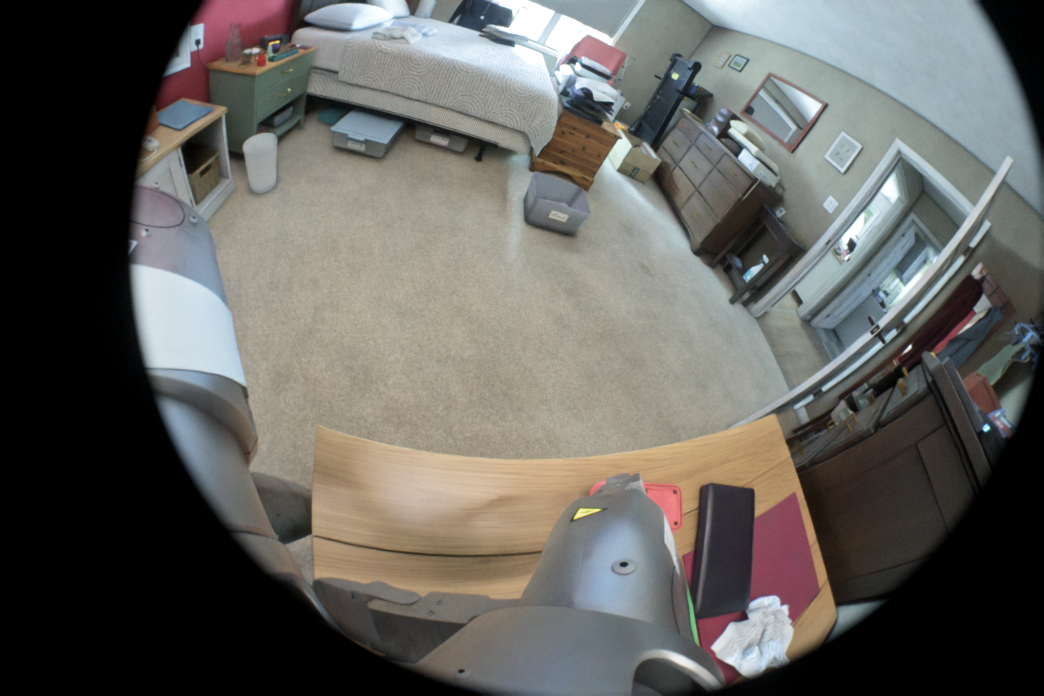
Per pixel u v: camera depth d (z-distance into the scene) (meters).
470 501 0.218
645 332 1.703
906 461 0.253
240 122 0.699
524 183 2.174
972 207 0.844
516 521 0.222
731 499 0.316
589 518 0.072
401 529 0.156
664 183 3.368
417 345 0.999
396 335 0.973
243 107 0.664
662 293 2.063
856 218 2.075
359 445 0.196
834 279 2.929
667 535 0.067
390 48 1.276
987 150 0.644
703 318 2.102
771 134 2.684
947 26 0.412
